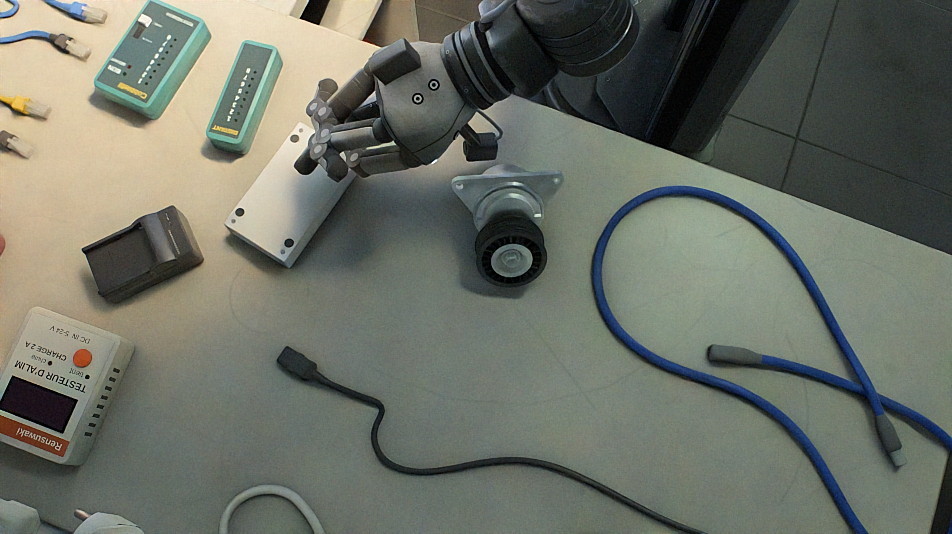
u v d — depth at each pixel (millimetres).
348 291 722
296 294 721
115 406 693
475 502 674
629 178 753
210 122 737
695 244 736
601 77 1610
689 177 754
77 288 722
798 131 1753
